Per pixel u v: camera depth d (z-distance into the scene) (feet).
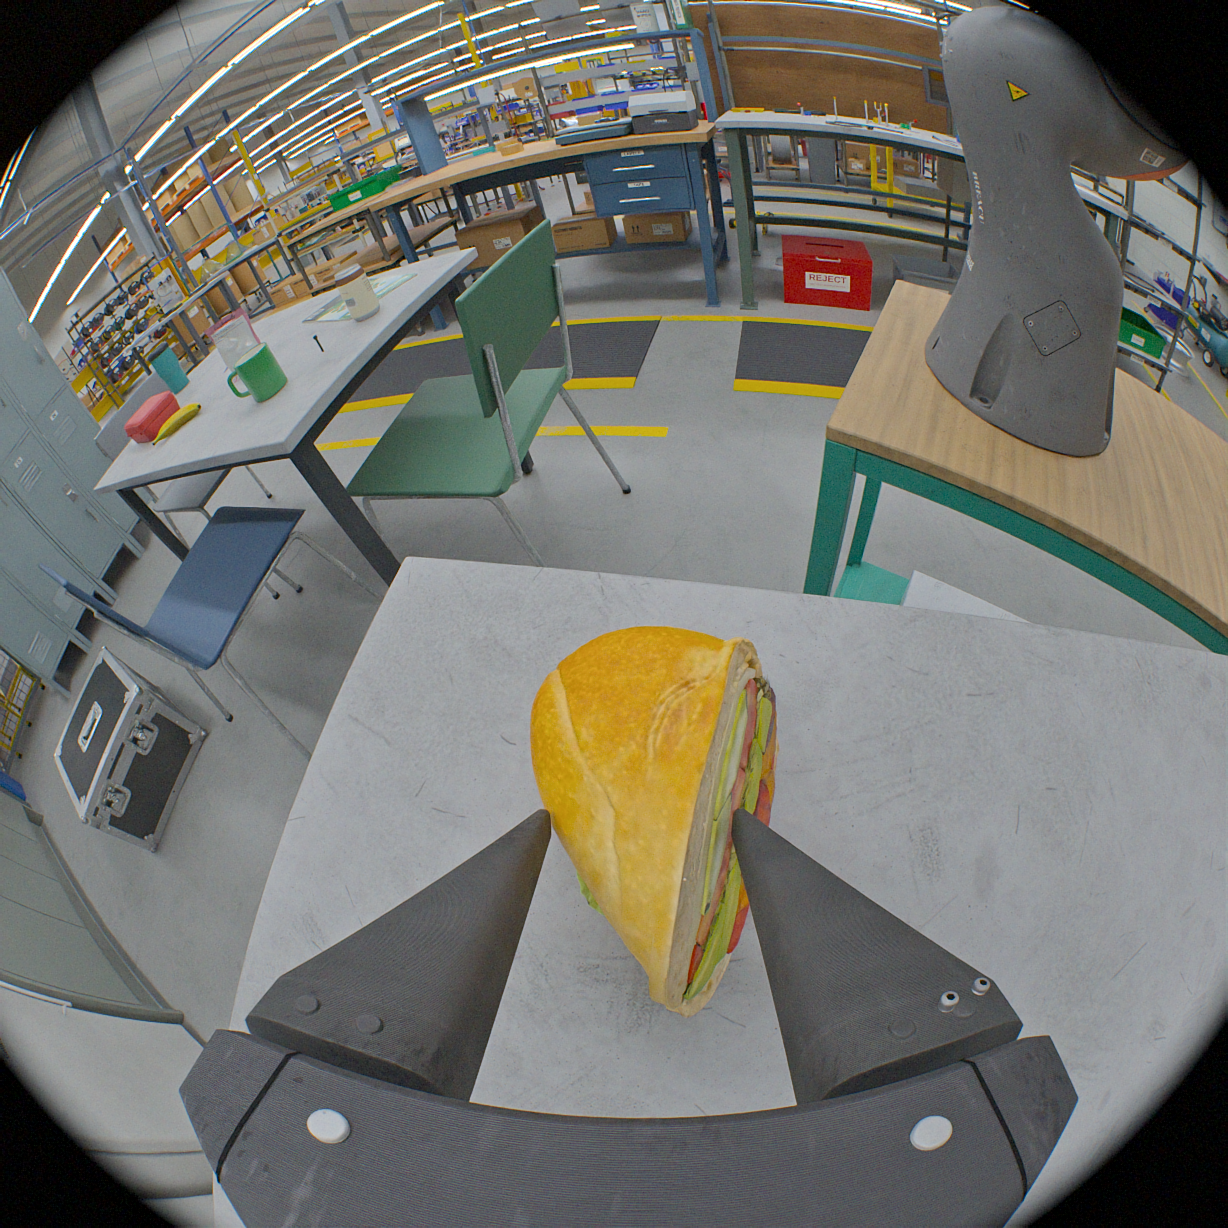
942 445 1.236
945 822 0.558
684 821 0.444
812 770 0.645
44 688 5.950
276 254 18.728
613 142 4.803
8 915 1.644
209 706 4.632
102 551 6.090
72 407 4.852
